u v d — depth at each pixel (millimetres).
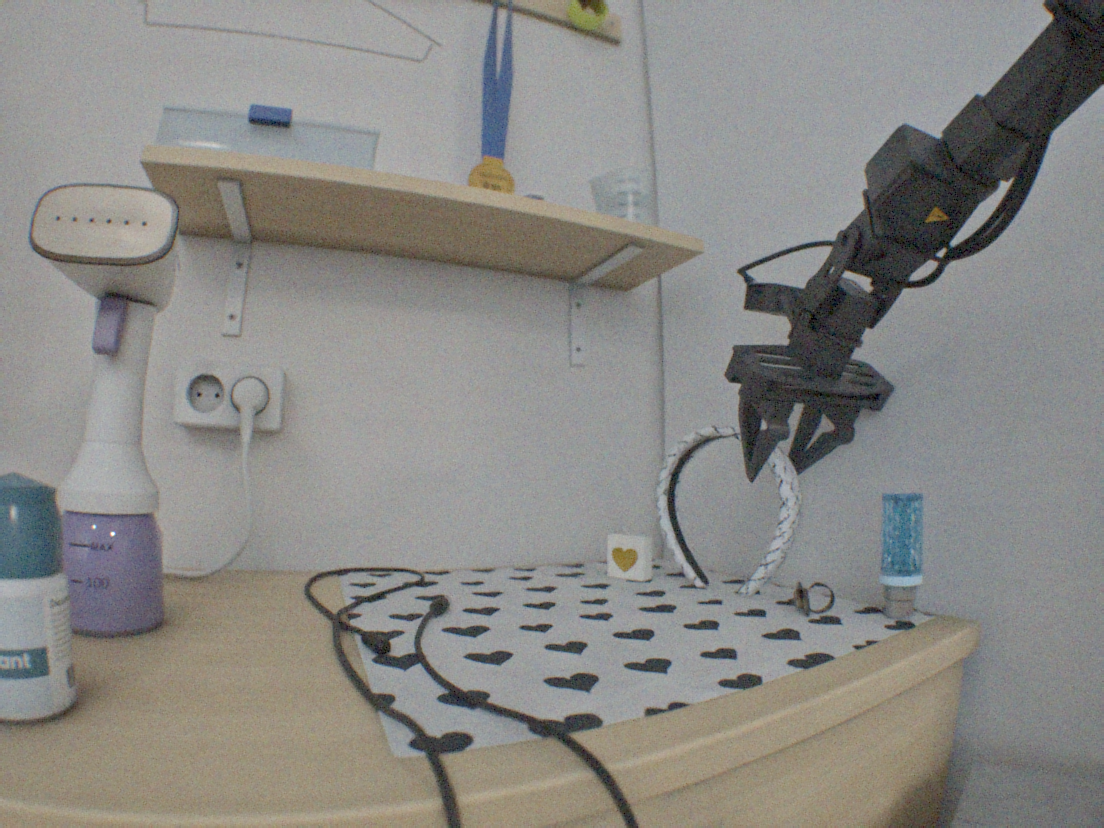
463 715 229
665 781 194
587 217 550
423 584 509
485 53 656
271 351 566
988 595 330
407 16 673
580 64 784
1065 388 292
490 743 203
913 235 302
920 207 279
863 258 340
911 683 269
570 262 655
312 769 170
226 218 503
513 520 659
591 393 723
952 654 292
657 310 783
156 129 525
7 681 143
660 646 333
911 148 257
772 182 571
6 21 433
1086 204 272
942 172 255
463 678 274
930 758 293
